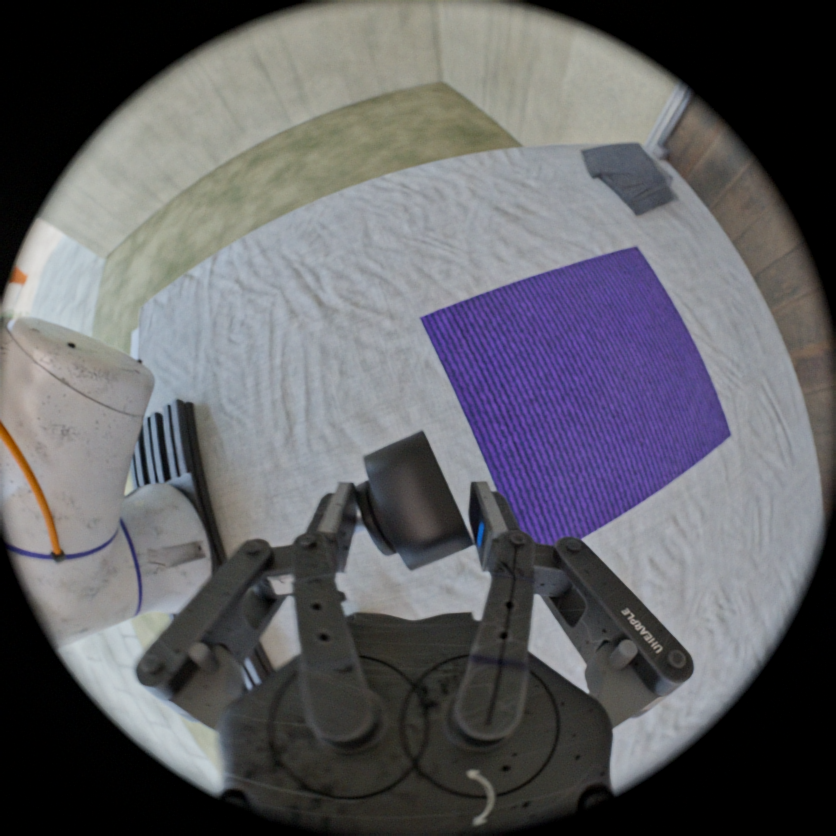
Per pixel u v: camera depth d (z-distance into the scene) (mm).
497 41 884
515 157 419
